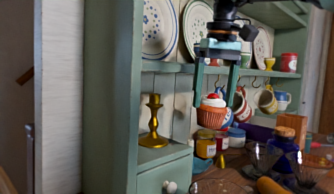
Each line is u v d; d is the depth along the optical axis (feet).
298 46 4.188
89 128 1.703
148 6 2.050
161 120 2.386
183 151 1.805
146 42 2.014
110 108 1.490
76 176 1.807
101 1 1.521
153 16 2.091
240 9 3.184
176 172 1.758
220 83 3.184
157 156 1.644
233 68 1.629
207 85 2.954
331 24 7.786
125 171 1.396
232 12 1.475
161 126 2.396
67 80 1.671
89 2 1.636
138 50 1.341
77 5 1.664
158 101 1.880
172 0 2.308
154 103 1.868
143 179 1.507
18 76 4.094
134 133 1.389
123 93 1.382
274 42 4.478
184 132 2.699
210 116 1.601
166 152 1.733
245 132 3.159
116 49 1.418
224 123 2.125
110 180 1.521
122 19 1.363
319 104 8.022
